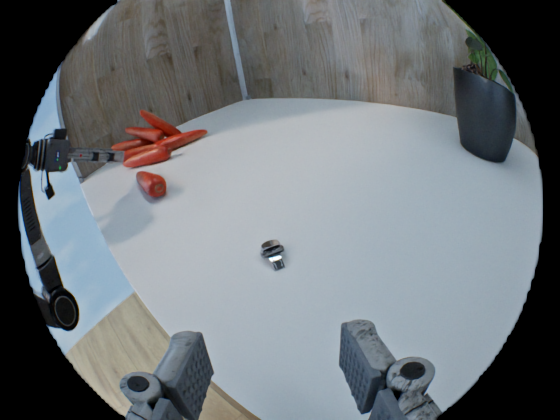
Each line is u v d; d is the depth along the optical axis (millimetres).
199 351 77
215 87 943
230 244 269
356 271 212
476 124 316
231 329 181
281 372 146
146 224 328
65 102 462
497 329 114
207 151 539
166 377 55
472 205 252
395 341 148
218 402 703
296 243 255
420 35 492
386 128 511
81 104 523
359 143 452
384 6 495
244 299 205
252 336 174
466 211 246
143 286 228
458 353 119
